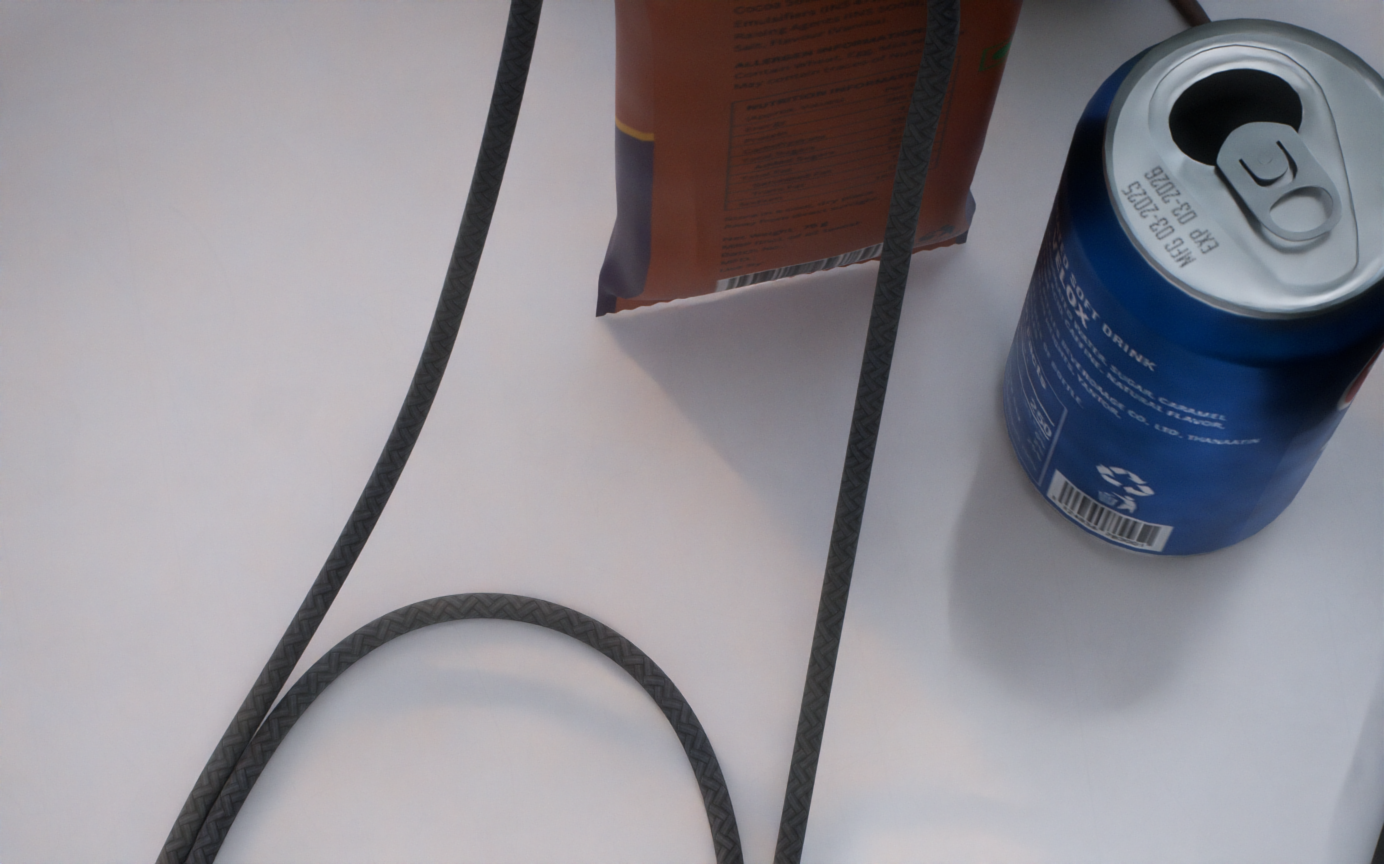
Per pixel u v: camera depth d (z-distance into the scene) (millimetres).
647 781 603
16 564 615
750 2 469
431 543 615
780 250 570
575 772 604
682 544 614
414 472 618
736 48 482
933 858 598
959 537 613
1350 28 638
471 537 615
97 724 607
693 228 553
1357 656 606
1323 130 505
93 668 610
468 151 634
